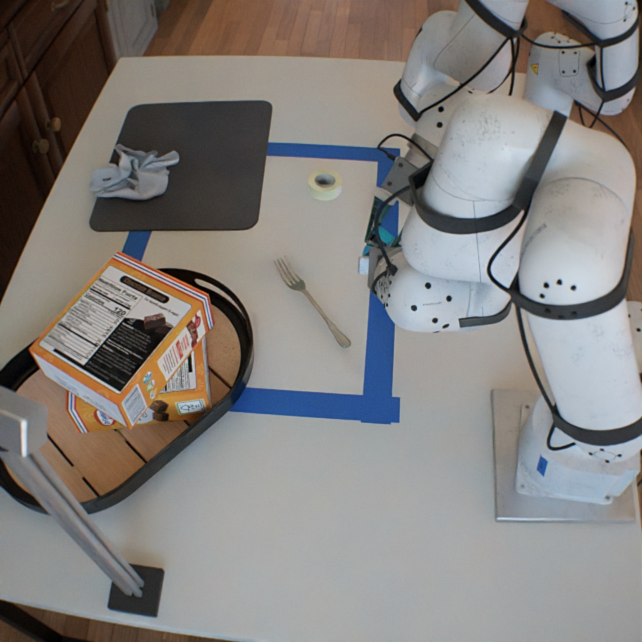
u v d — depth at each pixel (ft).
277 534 2.696
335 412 3.020
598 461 2.560
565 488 2.672
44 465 1.645
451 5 9.622
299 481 2.832
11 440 1.340
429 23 2.722
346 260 3.523
